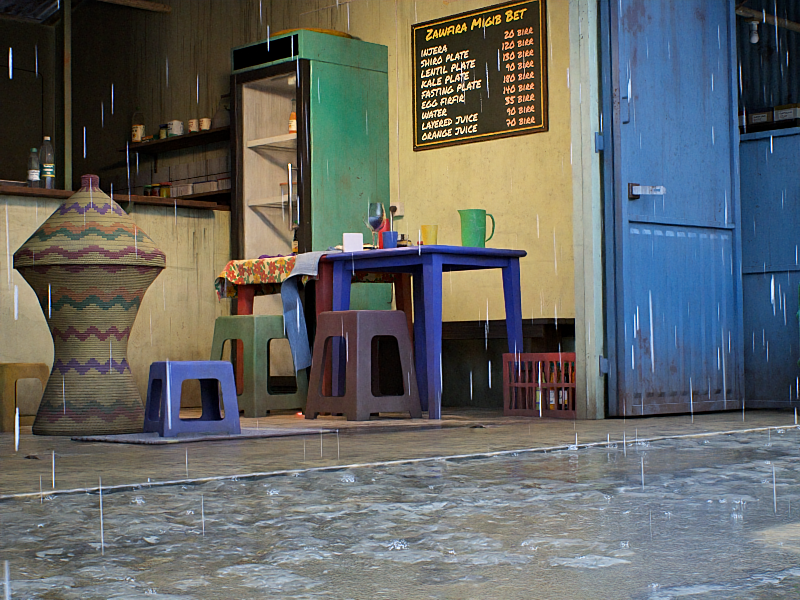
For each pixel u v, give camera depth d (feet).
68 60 23.892
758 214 20.738
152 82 30.649
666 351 19.321
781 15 33.517
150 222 24.789
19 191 22.645
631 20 19.088
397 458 12.335
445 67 24.400
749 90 34.130
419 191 24.874
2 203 22.789
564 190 22.586
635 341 18.863
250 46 25.036
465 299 24.062
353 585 5.964
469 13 24.022
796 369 20.265
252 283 22.351
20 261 16.735
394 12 25.387
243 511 8.726
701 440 14.747
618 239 18.771
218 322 21.576
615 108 18.838
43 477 10.851
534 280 22.996
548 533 7.583
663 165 19.404
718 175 20.206
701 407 19.670
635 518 8.194
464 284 24.083
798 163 20.294
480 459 12.614
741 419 18.192
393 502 9.106
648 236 19.106
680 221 19.539
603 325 19.245
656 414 19.970
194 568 6.512
